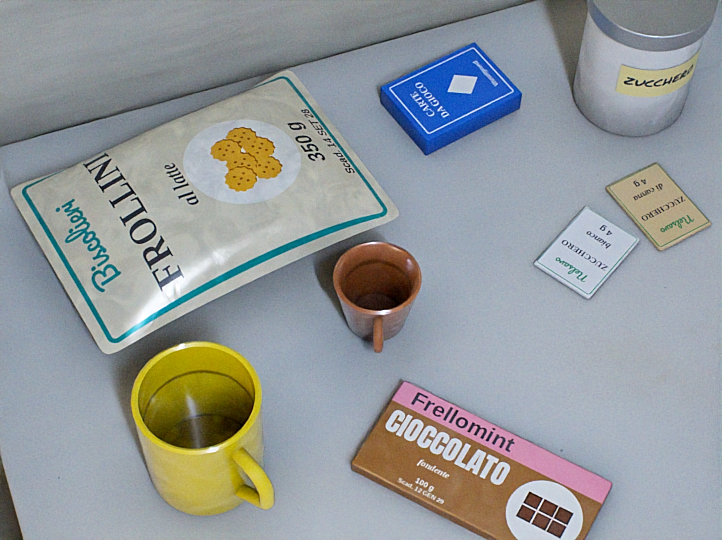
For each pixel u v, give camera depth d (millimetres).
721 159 1167
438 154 1167
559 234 1124
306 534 983
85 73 1160
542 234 1124
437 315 1081
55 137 1172
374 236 1121
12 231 1120
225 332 1071
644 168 1156
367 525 987
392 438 1011
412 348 1065
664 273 1105
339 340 1068
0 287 1091
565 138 1177
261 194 1063
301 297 1089
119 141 1170
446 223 1129
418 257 1110
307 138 1108
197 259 1038
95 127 1178
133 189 1063
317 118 1136
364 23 1232
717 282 1101
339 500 997
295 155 1089
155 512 990
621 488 1004
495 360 1060
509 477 996
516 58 1225
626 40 1090
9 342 1064
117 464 1010
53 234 1070
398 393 1031
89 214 1061
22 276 1097
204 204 1054
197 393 999
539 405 1040
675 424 1033
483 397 1043
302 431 1026
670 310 1086
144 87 1197
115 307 1031
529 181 1152
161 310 1032
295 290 1092
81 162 1099
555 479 995
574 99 1200
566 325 1078
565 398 1043
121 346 1024
